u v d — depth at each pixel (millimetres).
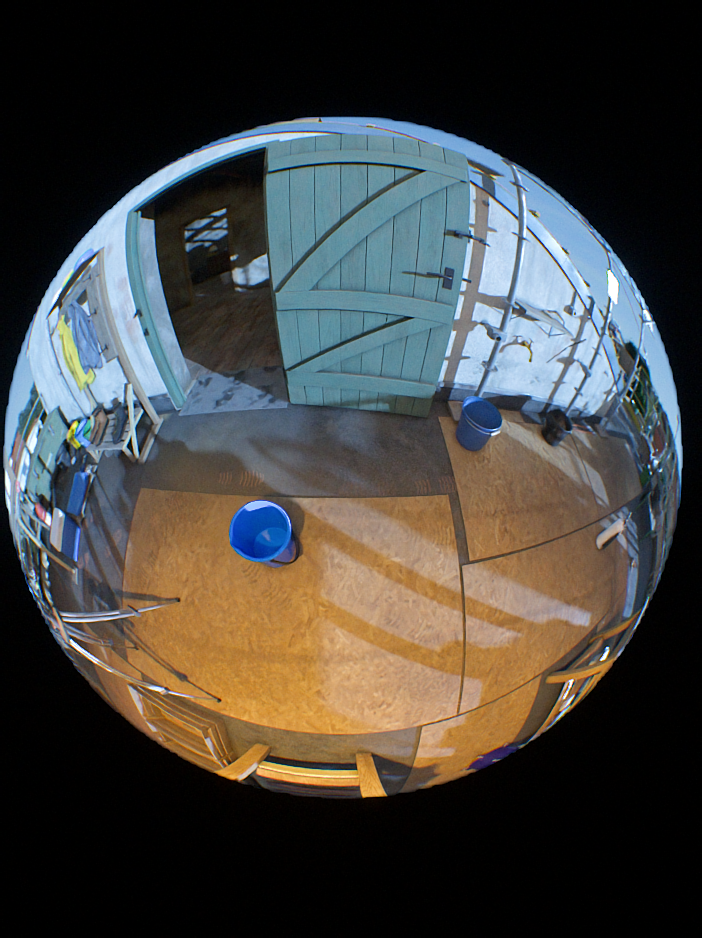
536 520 1251
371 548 1225
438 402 1826
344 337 1310
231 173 976
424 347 1278
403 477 1466
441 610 1017
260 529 1240
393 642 938
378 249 854
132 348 1242
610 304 490
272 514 1148
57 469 1309
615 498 1235
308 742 524
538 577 1031
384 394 1610
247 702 677
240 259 3022
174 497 1354
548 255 629
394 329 1199
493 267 902
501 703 538
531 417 1793
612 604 596
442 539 1237
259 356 2187
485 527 1260
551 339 1196
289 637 953
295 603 1059
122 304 895
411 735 537
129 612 560
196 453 1560
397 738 534
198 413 1777
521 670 670
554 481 1408
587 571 940
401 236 770
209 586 1068
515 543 1183
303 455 1551
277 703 703
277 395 1854
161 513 1284
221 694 677
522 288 953
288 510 1339
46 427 1005
